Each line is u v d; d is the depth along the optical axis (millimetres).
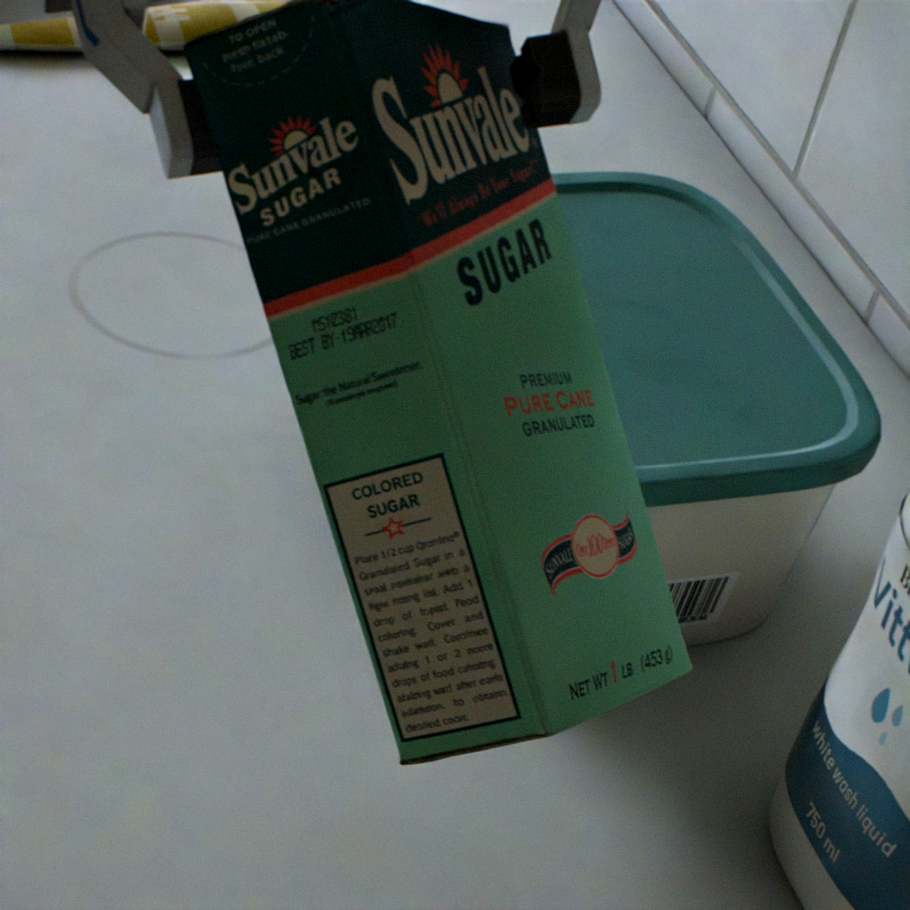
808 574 723
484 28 514
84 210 804
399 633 487
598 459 519
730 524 642
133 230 800
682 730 665
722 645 694
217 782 624
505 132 515
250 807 619
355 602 490
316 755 636
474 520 472
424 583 480
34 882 590
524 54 504
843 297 838
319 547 698
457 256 477
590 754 653
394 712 493
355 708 652
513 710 480
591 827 633
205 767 627
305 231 470
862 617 575
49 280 772
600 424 526
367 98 458
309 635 670
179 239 801
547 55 500
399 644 488
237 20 891
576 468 506
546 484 492
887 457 773
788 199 872
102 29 479
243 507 706
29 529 684
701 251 693
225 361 756
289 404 745
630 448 620
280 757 634
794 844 618
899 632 548
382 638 489
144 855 602
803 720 676
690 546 645
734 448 627
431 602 481
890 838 570
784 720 675
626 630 517
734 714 673
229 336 766
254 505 707
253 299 782
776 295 682
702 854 632
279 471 720
